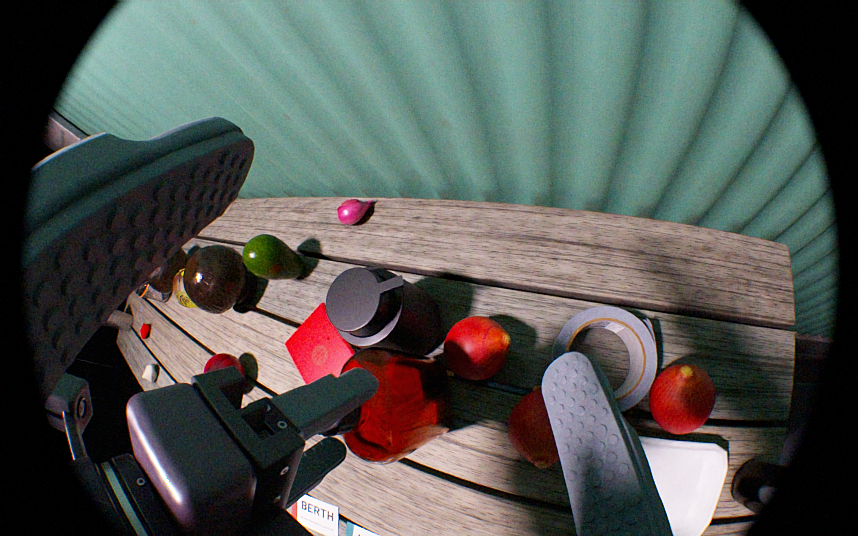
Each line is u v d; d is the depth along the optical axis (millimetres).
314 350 415
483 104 278
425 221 439
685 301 277
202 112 374
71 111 351
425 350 350
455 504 288
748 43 103
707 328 256
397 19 208
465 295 378
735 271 259
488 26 196
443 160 390
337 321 265
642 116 227
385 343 281
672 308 287
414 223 444
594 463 61
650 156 262
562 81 224
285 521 83
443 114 311
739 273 256
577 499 58
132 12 165
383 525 302
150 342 642
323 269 476
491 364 279
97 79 258
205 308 434
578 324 277
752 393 206
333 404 129
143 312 718
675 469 217
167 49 238
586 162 308
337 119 356
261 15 198
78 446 55
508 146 337
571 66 210
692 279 281
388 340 279
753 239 257
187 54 251
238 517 63
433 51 223
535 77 220
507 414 310
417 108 306
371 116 340
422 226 437
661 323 281
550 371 92
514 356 331
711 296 265
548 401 85
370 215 481
